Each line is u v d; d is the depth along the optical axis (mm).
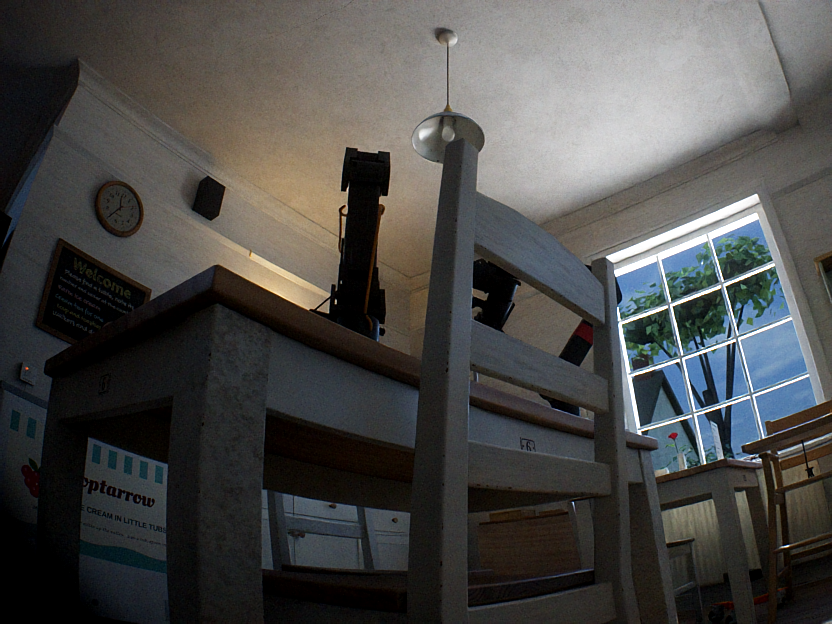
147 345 554
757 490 2255
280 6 2599
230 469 416
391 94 3139
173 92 2893
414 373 689
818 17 2997
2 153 2992
